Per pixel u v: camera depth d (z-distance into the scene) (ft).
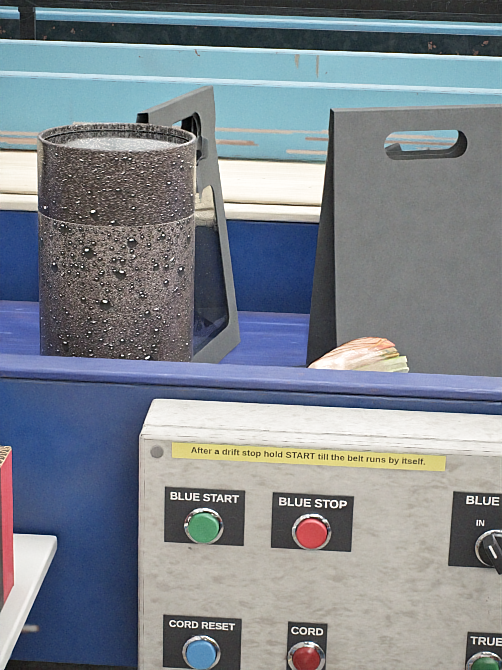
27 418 4.051
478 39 8.799
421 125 4.894
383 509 3.773
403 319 4.964
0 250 5.840
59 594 4.194
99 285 4.097
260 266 5.790
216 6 8.028
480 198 4.994
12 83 6.513
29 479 4.101
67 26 8.933
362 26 8.834
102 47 7.550
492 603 3.827
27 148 6.593
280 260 5.778
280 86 6.443
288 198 5.876
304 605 3.863
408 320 4.970
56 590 4.191
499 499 3.741
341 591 3.845
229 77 7.550
